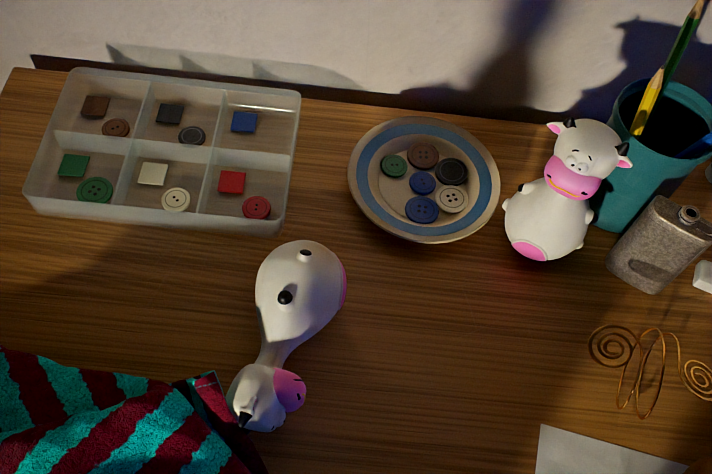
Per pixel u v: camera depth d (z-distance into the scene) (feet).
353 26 1.741
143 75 1.953
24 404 1.270
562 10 1.651
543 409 1.469
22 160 1.694
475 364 1.510
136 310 1.509
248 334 1.502
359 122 1.853
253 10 1.718
